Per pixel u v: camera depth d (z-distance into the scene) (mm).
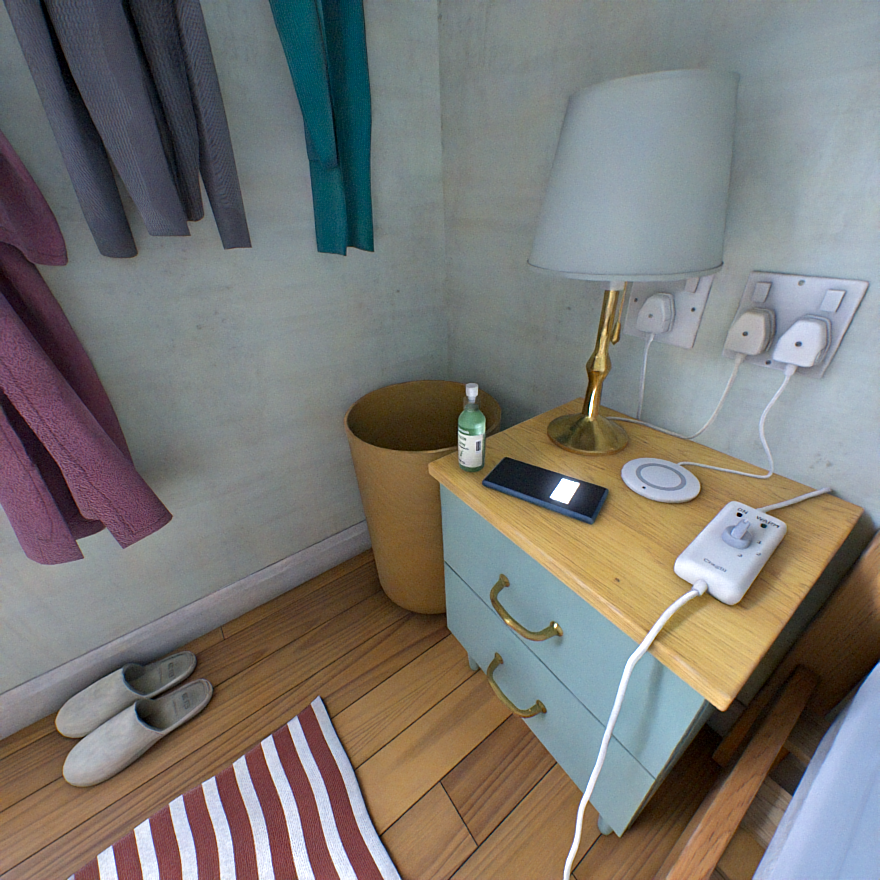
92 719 846
